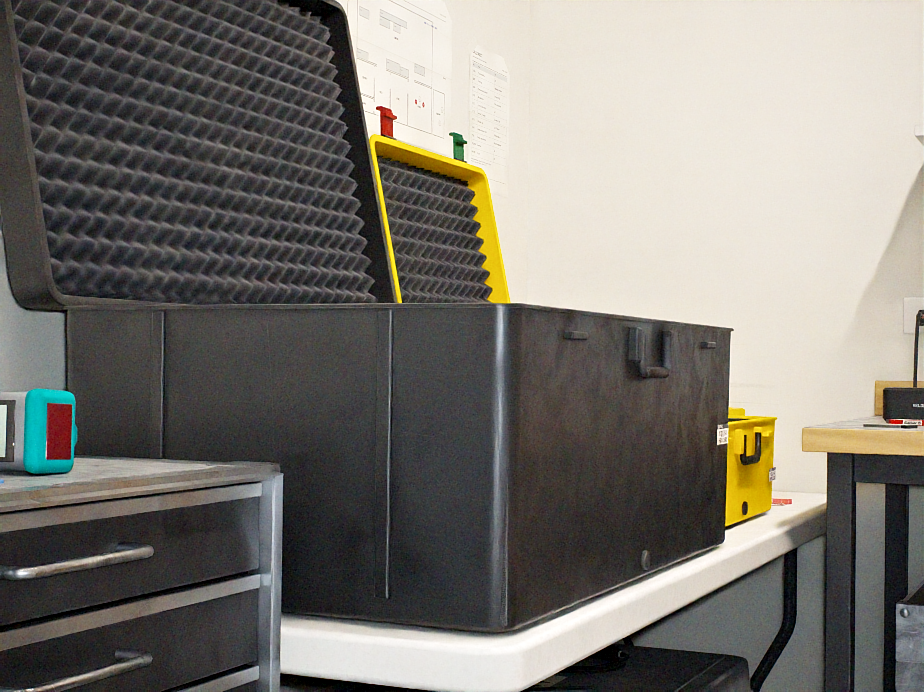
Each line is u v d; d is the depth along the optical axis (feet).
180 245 5.903
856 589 9.553
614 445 5.112
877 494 9.507
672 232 10.121
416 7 8.901
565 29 10.482
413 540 4.386
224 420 4.674
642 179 10.219
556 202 10.489
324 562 4.516
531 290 10.559
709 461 6.285
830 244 9.662
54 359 5.926
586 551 4.868
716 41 10.012
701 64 10.054
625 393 5.213
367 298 7.246
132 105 5.745
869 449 7.208
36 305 5.085
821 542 9.653
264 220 6.457
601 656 7.707
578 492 4.785
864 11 9.595
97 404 4.888
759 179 9.870
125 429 4.839
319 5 7.363
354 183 7.318
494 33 10.007
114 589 3.561
